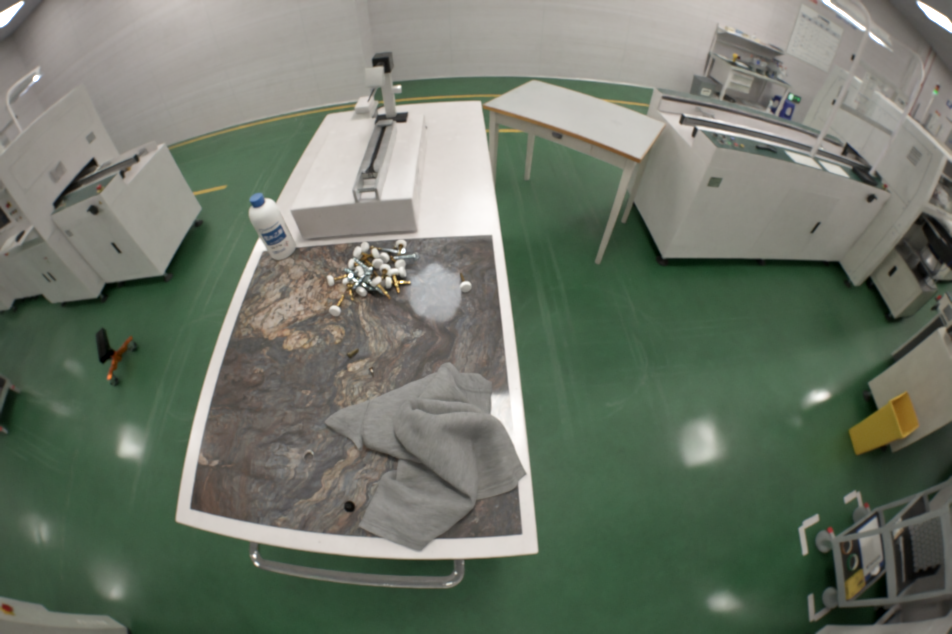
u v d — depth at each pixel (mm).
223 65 3009
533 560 1206
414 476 509
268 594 1058
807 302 1947
